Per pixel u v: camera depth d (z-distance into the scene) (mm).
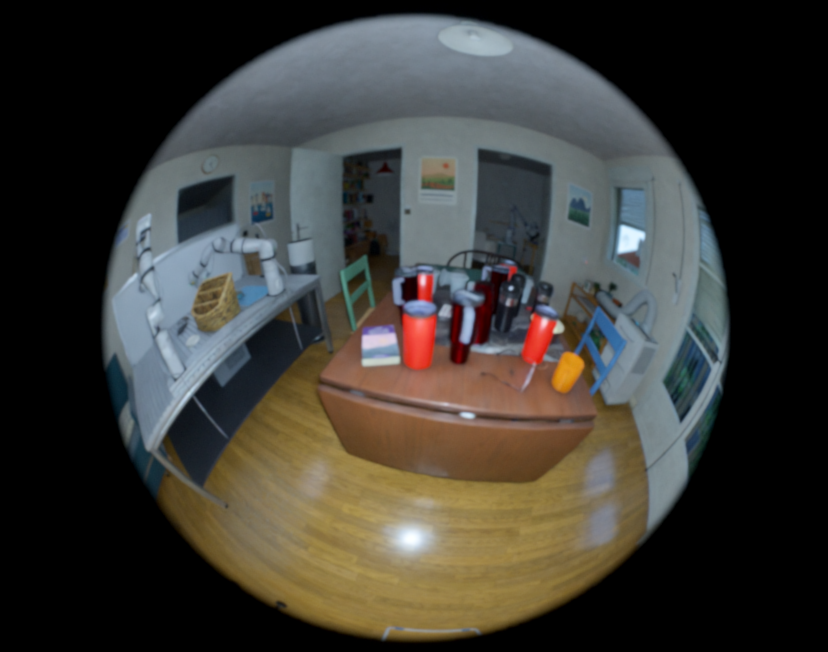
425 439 566
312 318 1821
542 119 999
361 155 3412
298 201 1744
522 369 612
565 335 2141
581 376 562
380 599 240
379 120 1688
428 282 844
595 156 1182
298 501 706
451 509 765
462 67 491
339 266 2830
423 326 541
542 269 2332
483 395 531
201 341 703
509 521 649
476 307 523
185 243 792
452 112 1418
